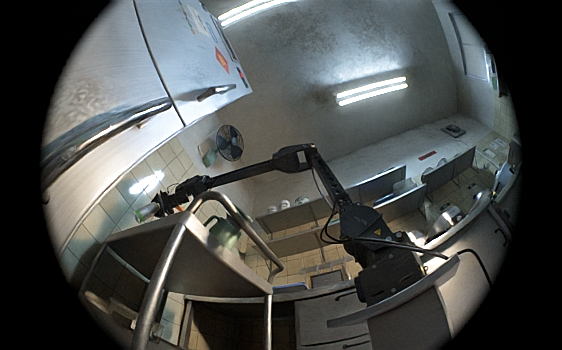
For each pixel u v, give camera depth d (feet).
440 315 0.225
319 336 1.316
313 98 6.791
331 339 1.225
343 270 3.679
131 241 1.138
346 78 6.278
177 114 0.959
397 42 5.051
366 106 6.888
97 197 0.328
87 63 0.246
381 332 0.363
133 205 2.256
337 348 1.085
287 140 7.779
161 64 0.813
